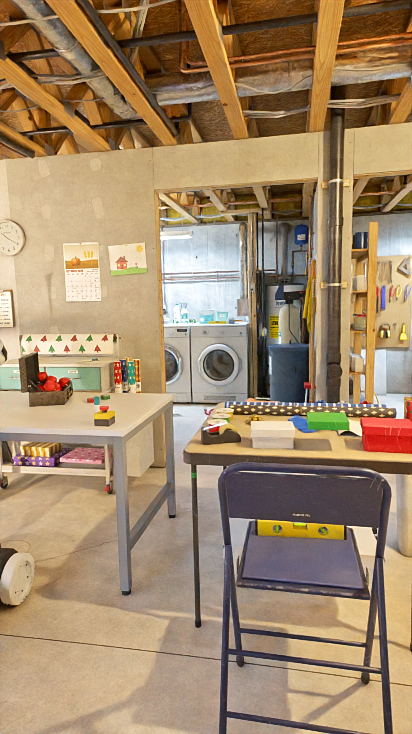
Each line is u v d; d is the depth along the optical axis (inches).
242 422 81.94
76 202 133.47
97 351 128.16
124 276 133.66
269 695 58.91
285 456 64.28
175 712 56.86
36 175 134.65
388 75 93.58
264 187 194.74
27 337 132.05
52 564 89.33
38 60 97.29
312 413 68.84
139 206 130.21
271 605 75.74
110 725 55.45
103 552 93.00
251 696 58.81
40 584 83.13
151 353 135.16
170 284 255.87
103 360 123.29
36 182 134.93
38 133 121.01
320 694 58.94
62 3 67.60
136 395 103.94
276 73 95.48
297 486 45.64
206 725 55.08
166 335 223.94
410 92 99.00
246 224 222.88
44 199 135.15
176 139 125.08
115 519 107.00
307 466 44.55
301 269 241.82
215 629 70.58
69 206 134.02
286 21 77.39
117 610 75.48
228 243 247.09
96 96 124.91
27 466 124.04
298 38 102.87
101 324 136.89
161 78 99.86
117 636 69.70
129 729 54.87
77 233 134.62
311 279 147.75
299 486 45.60
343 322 123.98
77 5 69.11
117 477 76.64
